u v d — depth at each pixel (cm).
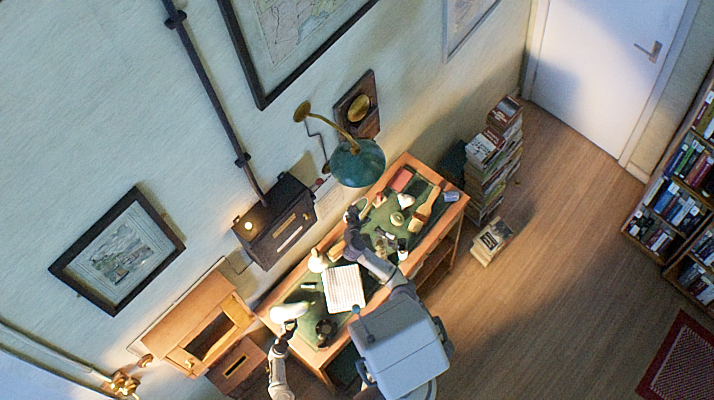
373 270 193.8
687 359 246.7
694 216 230.3
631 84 269.0
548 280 300.3
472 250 318.8
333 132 213.1
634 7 233.9
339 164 182.2
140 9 125.1
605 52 271.5
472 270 317.5
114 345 195.2
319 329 234.9
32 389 192.9
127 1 121.6
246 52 152.7
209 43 145.1
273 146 190.9
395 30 203.4
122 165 148.8
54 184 136.7
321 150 214.4
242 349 263.7
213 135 166.8
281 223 202.6
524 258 311.0
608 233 300.3
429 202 247.6
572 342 278.8
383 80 217.7
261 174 195.6
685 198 230.9
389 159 264.2
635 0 230.4
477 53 272.2
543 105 348.4
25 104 118.8
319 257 245.5
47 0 108.7
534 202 324.6
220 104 157.6
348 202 258.8
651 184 245.5
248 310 226.1
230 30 145.5
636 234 282.7
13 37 108.2
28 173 129.5
